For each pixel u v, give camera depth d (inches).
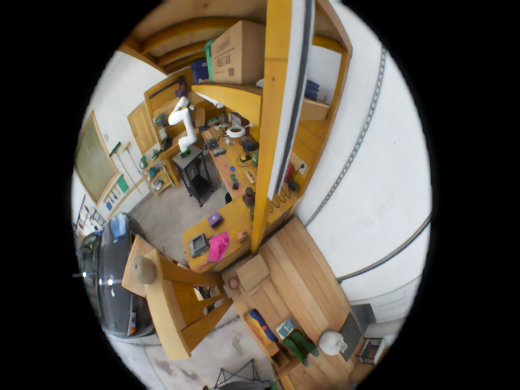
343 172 24.49
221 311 24.35
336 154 24.87
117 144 28.42
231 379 21.15
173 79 41.17
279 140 8.83
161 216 73.67
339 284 34.64
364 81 6.67
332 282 35.93
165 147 61.61
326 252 41.00
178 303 10.43
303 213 49.20
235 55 11.82
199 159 104.46
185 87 49.96
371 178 15.72
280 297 41.08
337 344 13.61
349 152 20.44
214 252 31.14
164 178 80.53
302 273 39.93
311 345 20.34
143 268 6.52
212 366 25.46
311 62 16.37
